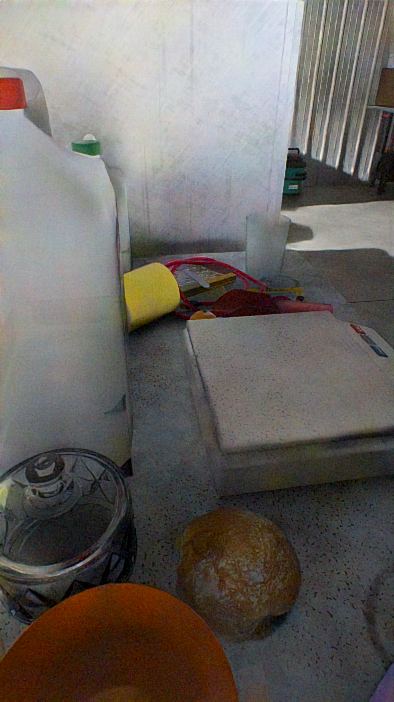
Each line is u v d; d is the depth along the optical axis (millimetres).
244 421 417
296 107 4950
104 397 384
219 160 1017
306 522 404
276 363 501
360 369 492
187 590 315
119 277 354
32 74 402
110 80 895
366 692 293
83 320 335
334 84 4864
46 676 281
